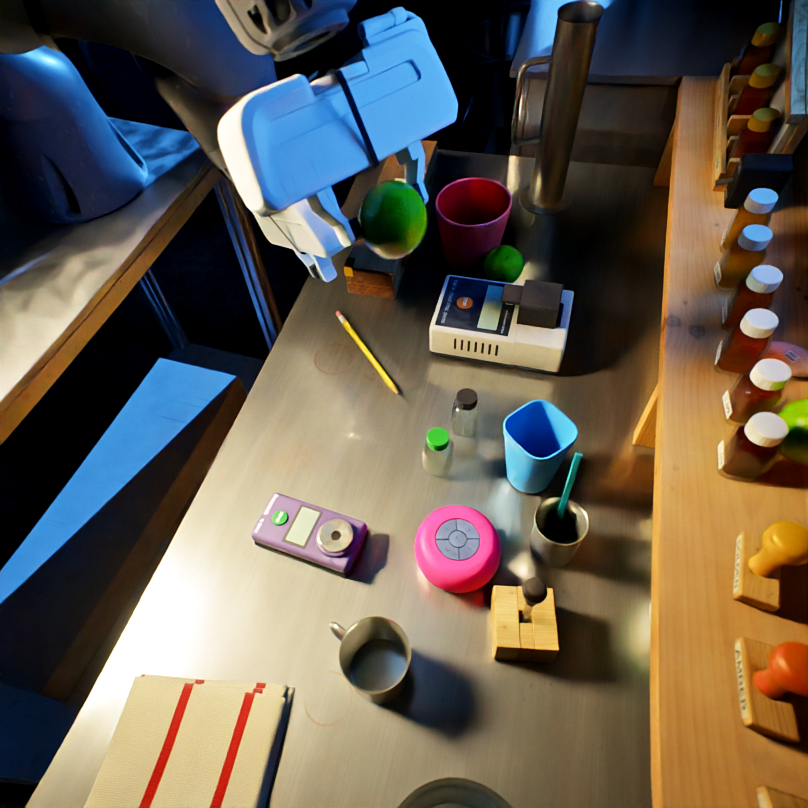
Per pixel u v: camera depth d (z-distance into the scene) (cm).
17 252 108.0
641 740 56.2
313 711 58.8
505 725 57.2
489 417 76.8
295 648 62.1
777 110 70.6
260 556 67.9
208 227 245.0
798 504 51.6
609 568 65.0
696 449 55.0
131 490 148.9
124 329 215.0
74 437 189.7
